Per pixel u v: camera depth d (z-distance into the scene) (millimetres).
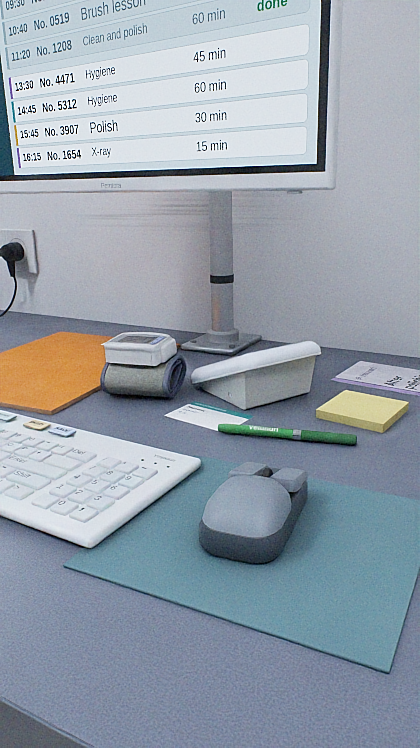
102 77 652
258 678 319
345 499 487
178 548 428
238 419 660
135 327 1087
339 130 835
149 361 705
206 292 1013
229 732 288
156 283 1058
